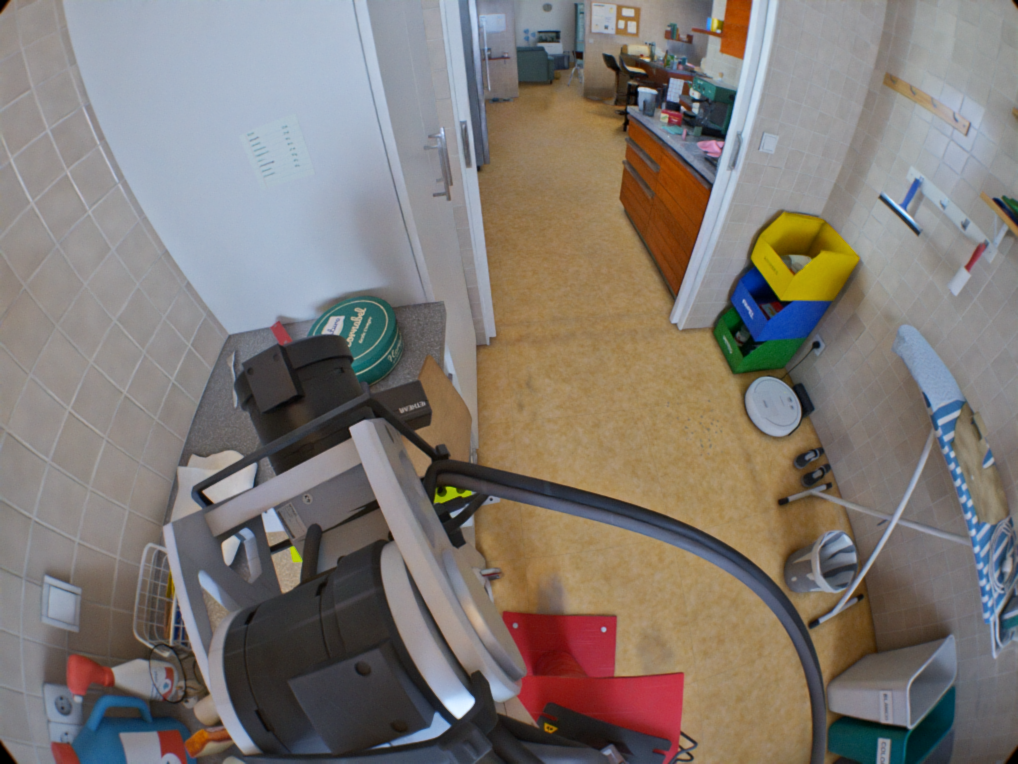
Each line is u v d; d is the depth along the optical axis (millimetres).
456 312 1134
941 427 512
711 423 1547
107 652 232
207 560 75
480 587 96
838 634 884
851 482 1188
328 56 355
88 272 337
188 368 632
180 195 462
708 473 1409
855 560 861
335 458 98
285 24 293
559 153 3432
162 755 162
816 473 1286
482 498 192
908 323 845
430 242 770
